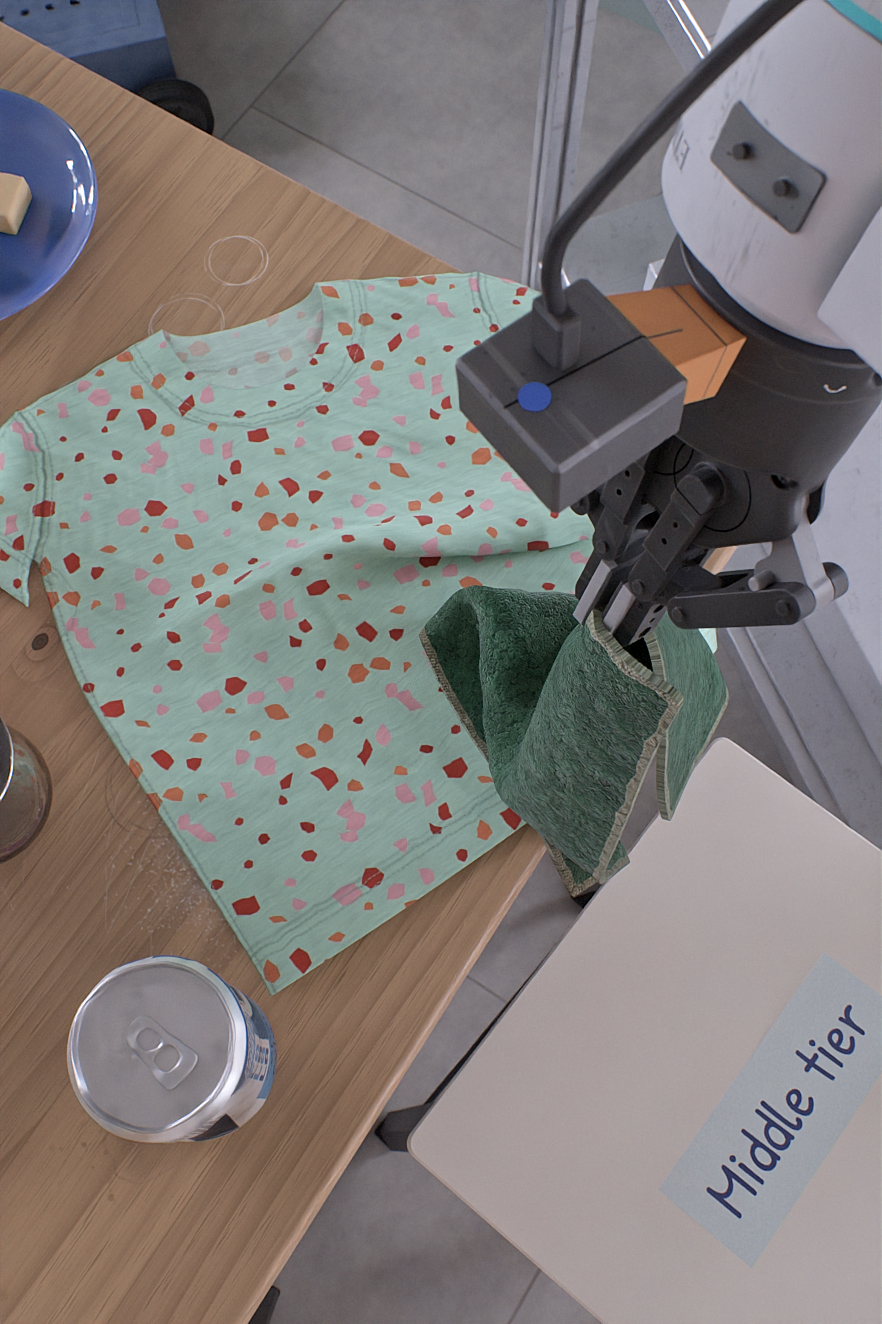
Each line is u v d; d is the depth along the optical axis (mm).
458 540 674
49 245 755
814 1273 673
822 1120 699
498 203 1885
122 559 692
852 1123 698
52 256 750
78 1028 504
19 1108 600
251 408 723
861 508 1432
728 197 311
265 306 750
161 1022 504
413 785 649
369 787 647
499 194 1890
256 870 632
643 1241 679
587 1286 672
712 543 419
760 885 743
